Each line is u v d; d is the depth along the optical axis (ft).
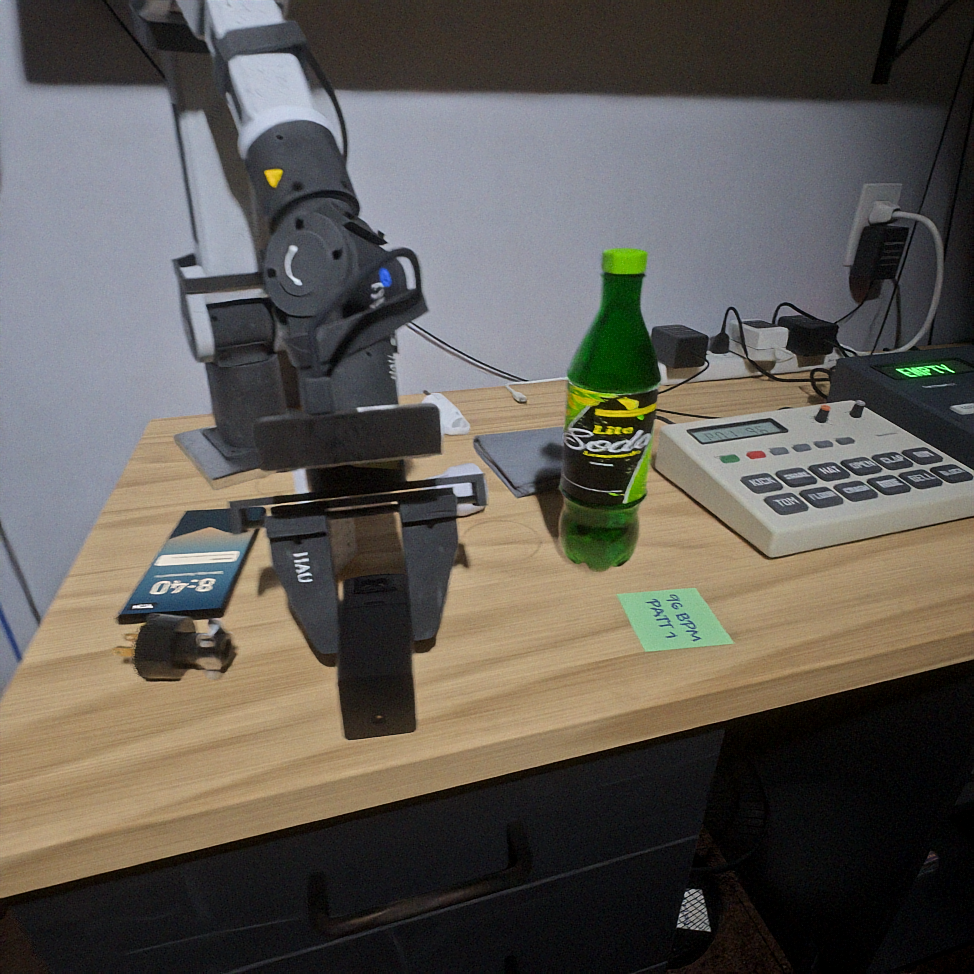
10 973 2.959
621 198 2.682
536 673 1.259
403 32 2.216
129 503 1.896
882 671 1.346
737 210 2.846
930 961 2.980
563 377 2.988
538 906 1.554
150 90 2.102
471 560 1.615
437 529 1.230
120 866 1.010
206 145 1.658
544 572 1.566
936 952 2.701
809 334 2.813
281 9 1.320
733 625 1.384
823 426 2.007
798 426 2.002
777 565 1.587
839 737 2.476
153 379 2.508
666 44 2.460
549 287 2.773
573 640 1.344
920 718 2.106
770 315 3.141
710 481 1.772
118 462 2.615
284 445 0.991
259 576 1.559
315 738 1.120
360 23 2.172
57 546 2.704
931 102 2.863
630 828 1.507
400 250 1.089
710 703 1.234
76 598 1.484
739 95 2.621
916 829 2.178
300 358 1.154
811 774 2.660
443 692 1.215
